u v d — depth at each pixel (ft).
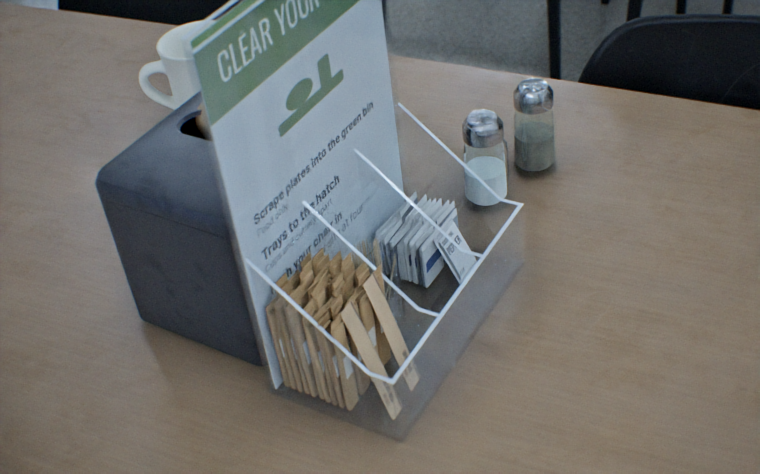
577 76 8.262
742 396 2.401
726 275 2.734
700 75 3.568
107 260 3.065
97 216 3.249
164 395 2.602
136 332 2.800
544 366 2.547
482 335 2.656
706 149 3.193
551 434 2.376
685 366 2.496
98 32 4.302
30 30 4.396
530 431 2.390
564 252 2.879
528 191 3.118
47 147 3.613
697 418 2.365
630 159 3.193
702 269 2.763
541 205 3.057
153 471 2.409
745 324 2.585
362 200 2.727
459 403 2.482
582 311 2.686
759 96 3.538
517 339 2.631
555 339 2.617
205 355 2.702
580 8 9.181
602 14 9.051
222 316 2.574
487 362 2.579
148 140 2.637
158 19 4.817
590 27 8.884
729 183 3.046
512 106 3.502
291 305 2.339
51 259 3.098
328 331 2.332
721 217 2.926
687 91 3.608
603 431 2.367
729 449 2.285
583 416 2.408
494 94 3.575
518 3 9.376
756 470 2.231
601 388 2.471
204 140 2.608
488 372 2.552
